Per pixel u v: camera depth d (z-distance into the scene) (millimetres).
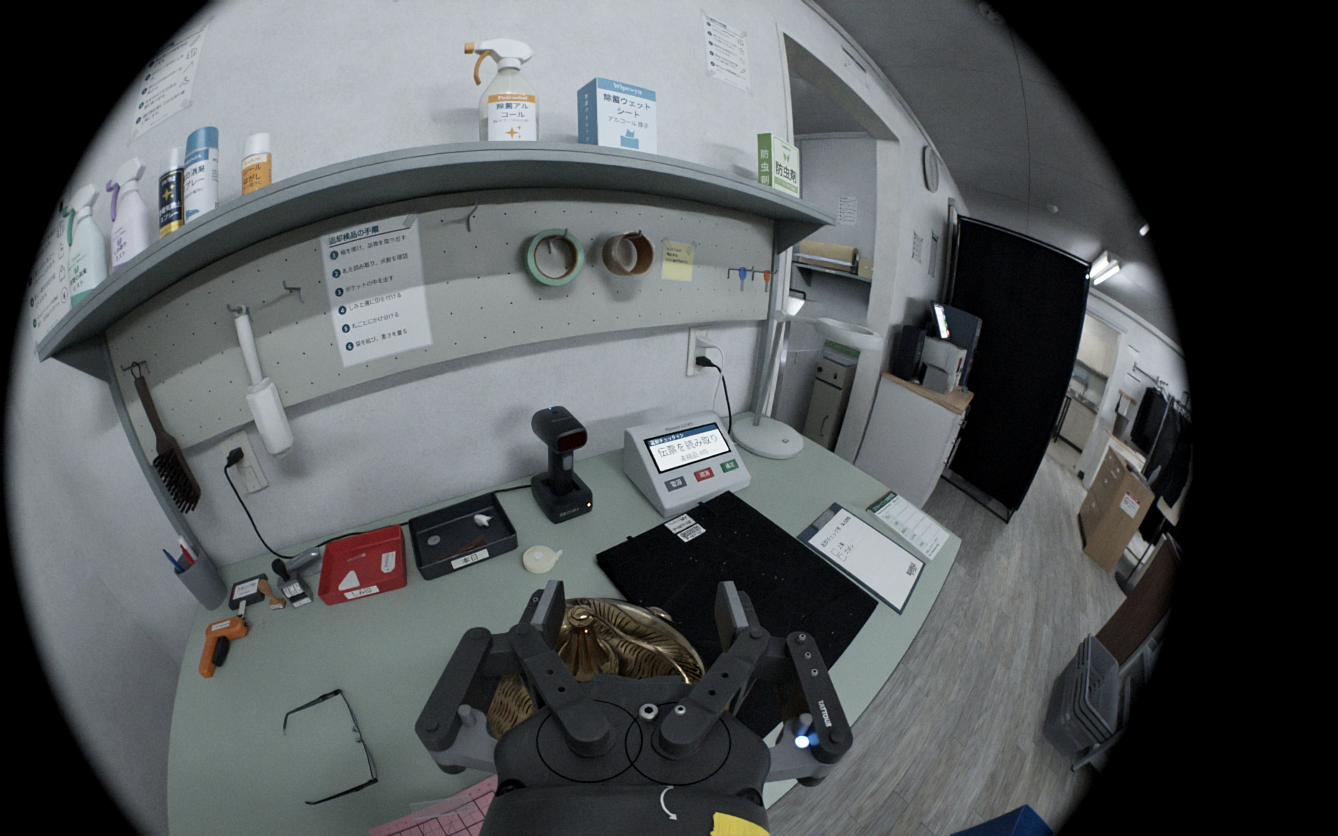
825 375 1857
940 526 546
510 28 304
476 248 492
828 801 605
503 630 453
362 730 295
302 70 191
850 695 319
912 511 587
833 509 631
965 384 1543
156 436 278
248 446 443
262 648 351
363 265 417
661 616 253
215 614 371
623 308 667
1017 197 809
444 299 509
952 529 1527
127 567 299
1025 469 1272
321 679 341
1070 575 834
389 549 571
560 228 536
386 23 206
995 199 1074
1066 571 878
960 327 1335
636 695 102
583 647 151
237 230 216
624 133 390
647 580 495
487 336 574
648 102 372
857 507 633
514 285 553
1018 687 573
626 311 673
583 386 748
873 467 1689
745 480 697
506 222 492
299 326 405
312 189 225
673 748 75
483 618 468
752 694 332
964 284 1421
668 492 647
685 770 72
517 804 51
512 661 130
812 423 2042
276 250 329
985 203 1253
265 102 190
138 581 326
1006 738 431
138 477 299
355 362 480
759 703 320
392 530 587
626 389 802
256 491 486
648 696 101
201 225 162
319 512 578
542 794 52
